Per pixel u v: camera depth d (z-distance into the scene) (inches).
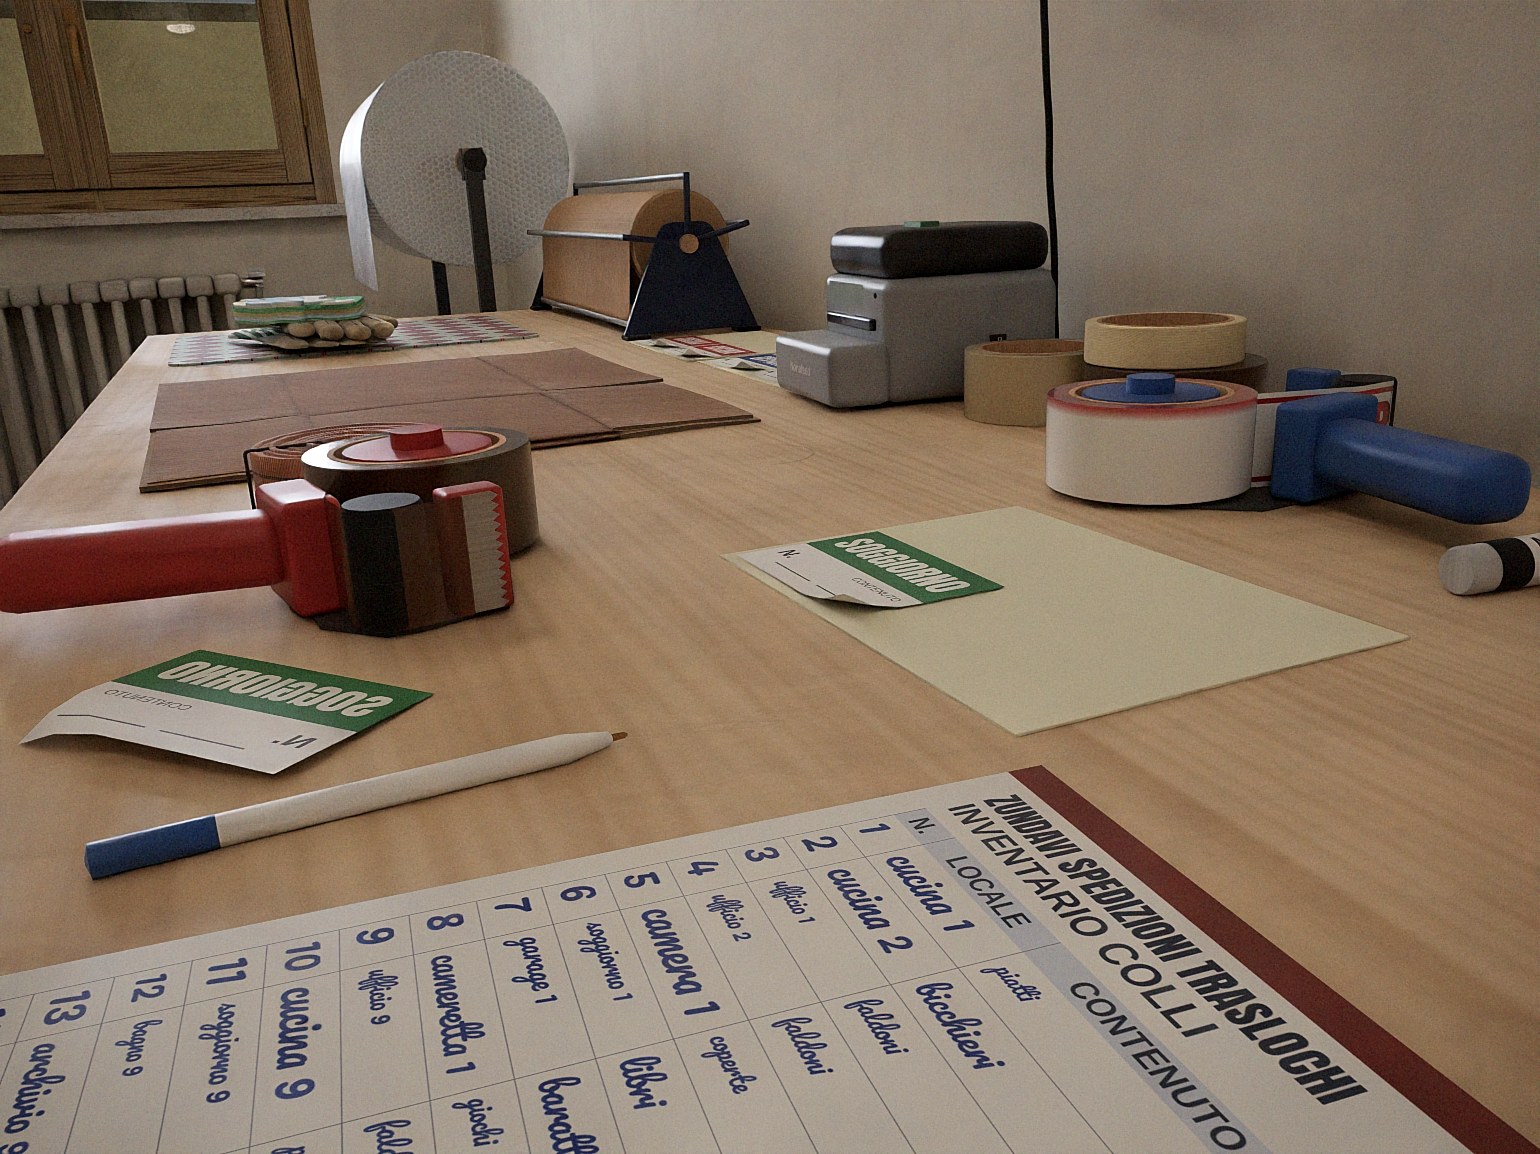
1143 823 12.64
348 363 54.26
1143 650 17.13
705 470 29.90
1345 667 16.37
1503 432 26.69
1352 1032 9.12
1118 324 30.12
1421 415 28.51
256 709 16.09
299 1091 8.99
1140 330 29.30
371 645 18.84
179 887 12.27
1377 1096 8.48
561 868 11.81
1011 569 20.99
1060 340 35.79
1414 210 27.92
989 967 10.03
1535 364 25.80
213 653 18.16
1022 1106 8.52
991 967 10.03
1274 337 32.29
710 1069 9.01
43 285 111.82
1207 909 10.70
